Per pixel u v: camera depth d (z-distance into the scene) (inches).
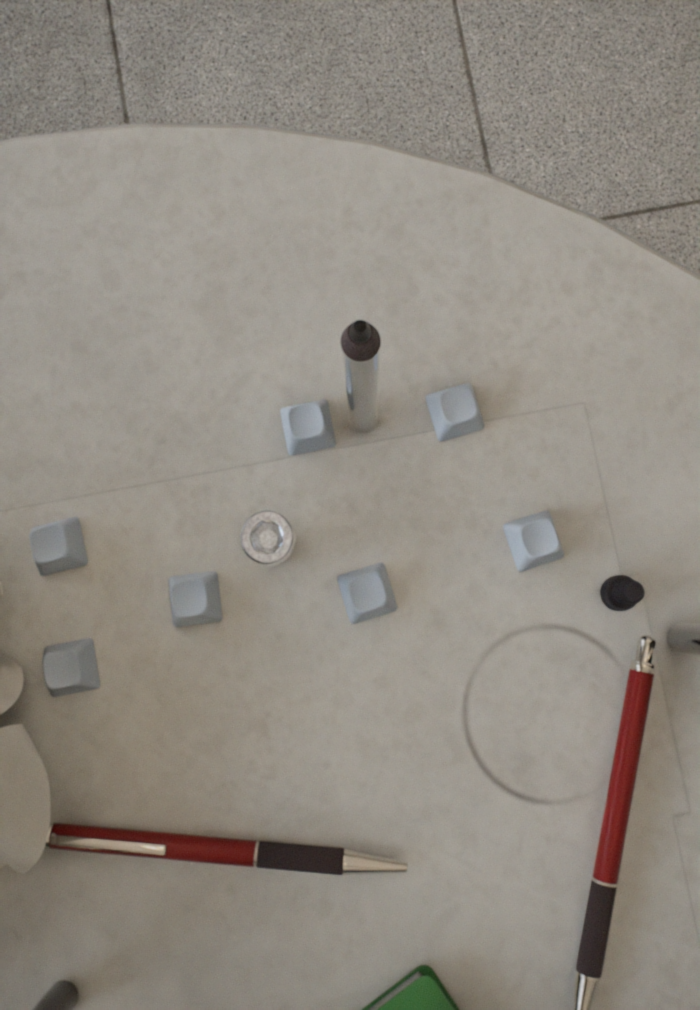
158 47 36.98
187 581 13.55
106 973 13.40
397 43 36.93
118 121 36.63
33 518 14.18
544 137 36.42
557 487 14.18
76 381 14.43
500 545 14.08
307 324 14.51
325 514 14.16
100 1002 13.36
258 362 14.45
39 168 14.84
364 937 13.43
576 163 36.29
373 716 13.80
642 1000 13.31
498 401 14.35
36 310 14.57
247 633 13.96
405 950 13.41
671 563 14.03
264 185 14.78
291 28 37.04
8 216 14.75
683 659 13.87
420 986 12.91
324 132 36.51
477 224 14.68
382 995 13.27
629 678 13.49
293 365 14.44
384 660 13.90
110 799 13.69
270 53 36.92
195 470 14.25
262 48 36.94
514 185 14.83
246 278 14.61
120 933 13.47
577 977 13.08
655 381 14.36
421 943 13.42
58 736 13.80
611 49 36.83
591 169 36.25
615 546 14.07
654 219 36.00
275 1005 13.33
